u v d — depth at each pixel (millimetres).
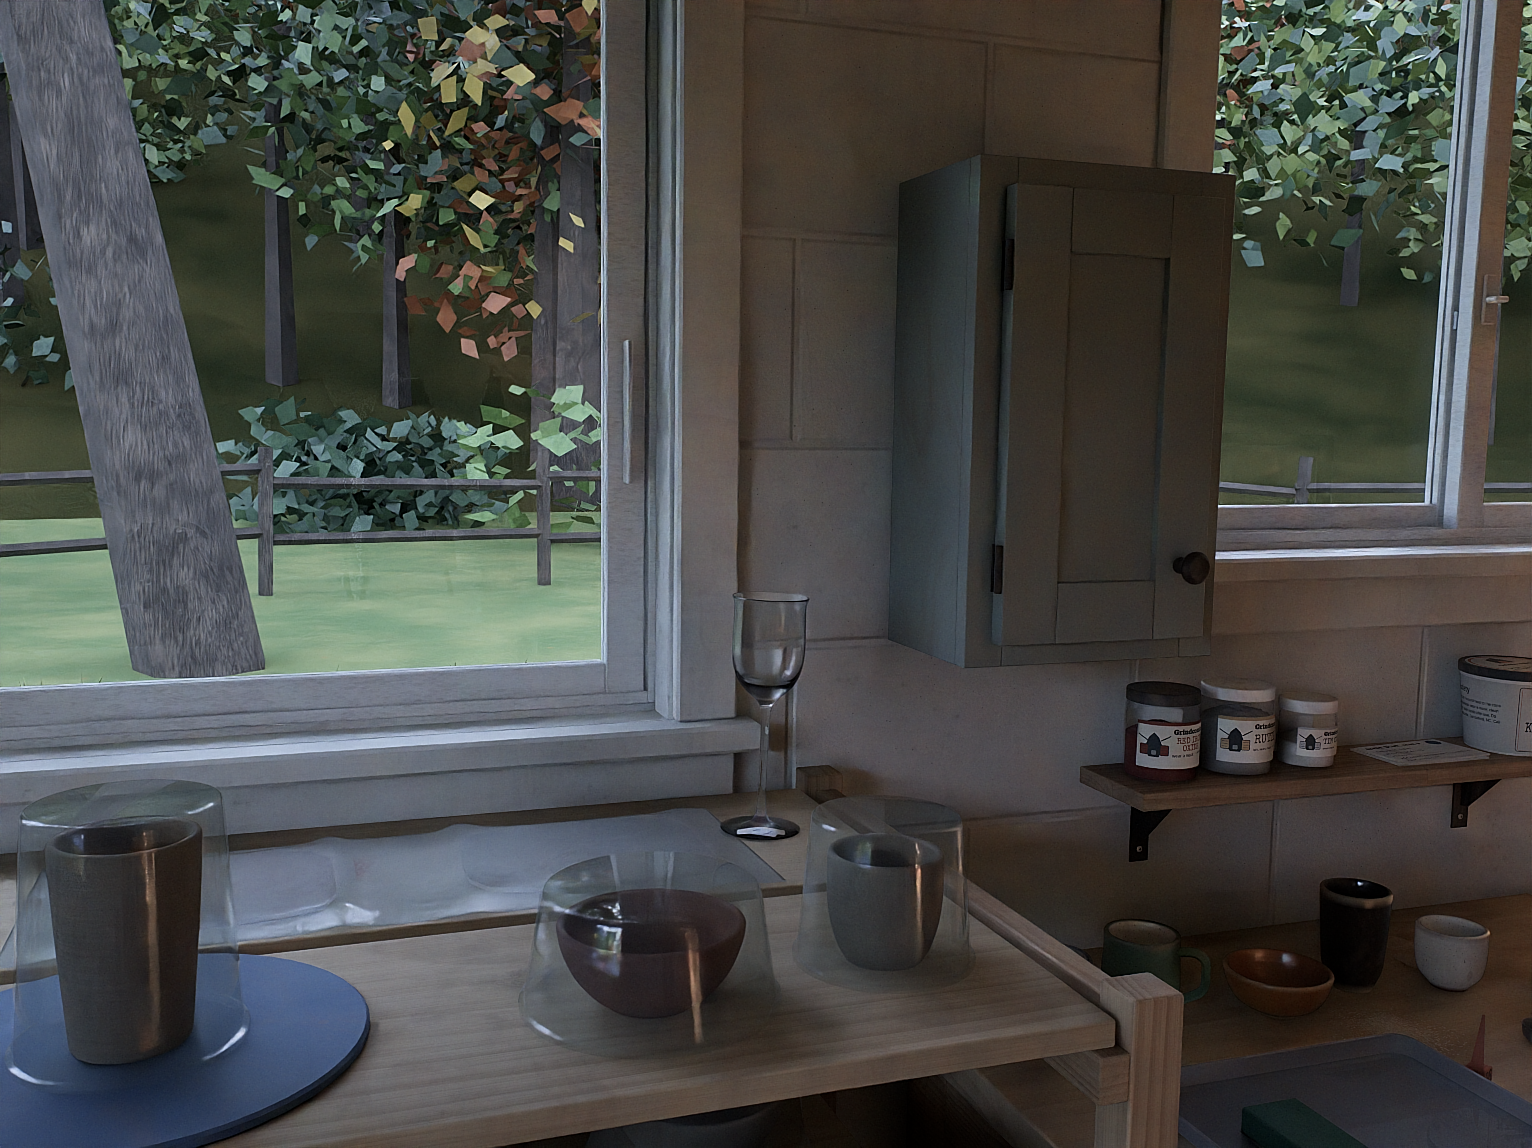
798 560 1389
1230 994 1437
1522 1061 1301
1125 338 1274
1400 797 1685
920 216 1334
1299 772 1512
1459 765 1555
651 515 1380
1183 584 1316
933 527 1323
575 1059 796
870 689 1432
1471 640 1694
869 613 1422
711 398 1321
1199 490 1310
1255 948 1442
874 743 1441
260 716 1278
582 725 1334
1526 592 1696
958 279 1263
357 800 1258
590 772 1328
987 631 1275
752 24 1312
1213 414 1306
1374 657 1648
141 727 1245
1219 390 1329
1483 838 1737
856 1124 1485
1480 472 1734
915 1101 1455
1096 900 1555
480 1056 798
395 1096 751
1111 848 1554
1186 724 1444
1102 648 1318
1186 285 1280
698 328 1309
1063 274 1236
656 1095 761
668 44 1295
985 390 1246
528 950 955
